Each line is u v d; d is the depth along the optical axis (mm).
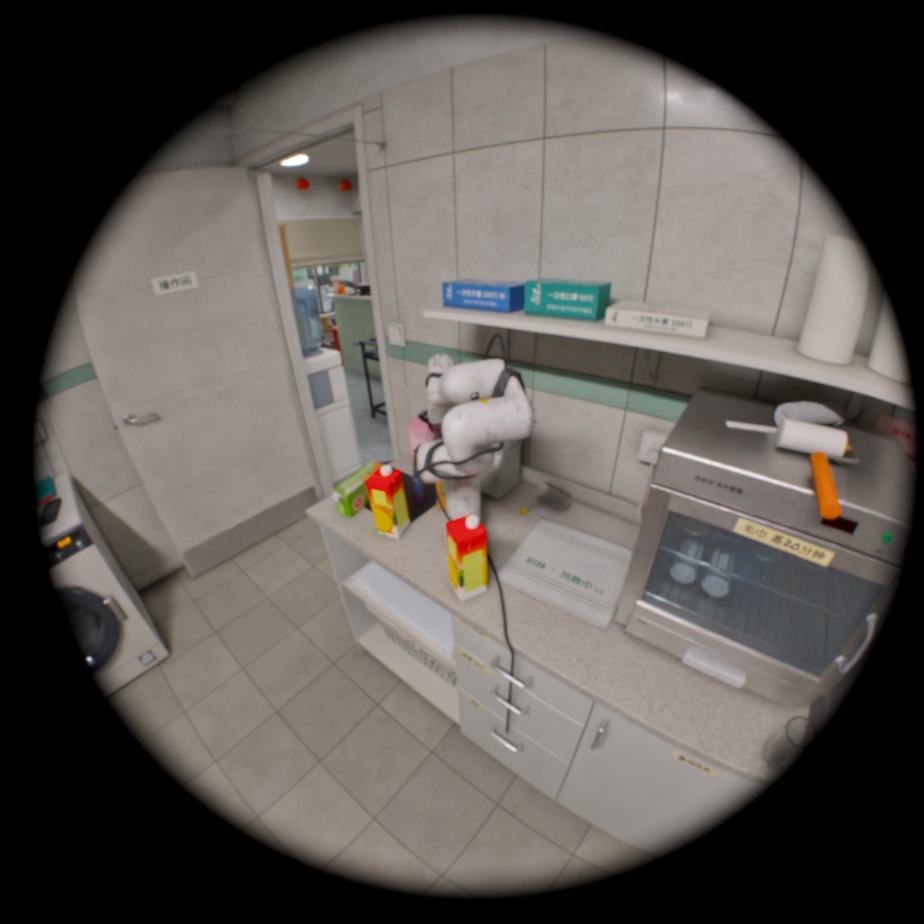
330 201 6063
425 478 862
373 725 1421
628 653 801
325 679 1585
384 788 1222
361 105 1147
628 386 1038
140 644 1490
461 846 1062
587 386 1112
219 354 1849
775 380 813
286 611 1897
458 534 857
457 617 928
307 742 1350
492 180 1018
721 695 700
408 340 1483
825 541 506
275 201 5368
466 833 1098
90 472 1631
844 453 585
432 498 1305
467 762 1304
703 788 669
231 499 2127
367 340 3601
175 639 1712
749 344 698
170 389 1715
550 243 1002
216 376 1871
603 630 855
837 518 483
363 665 1649
